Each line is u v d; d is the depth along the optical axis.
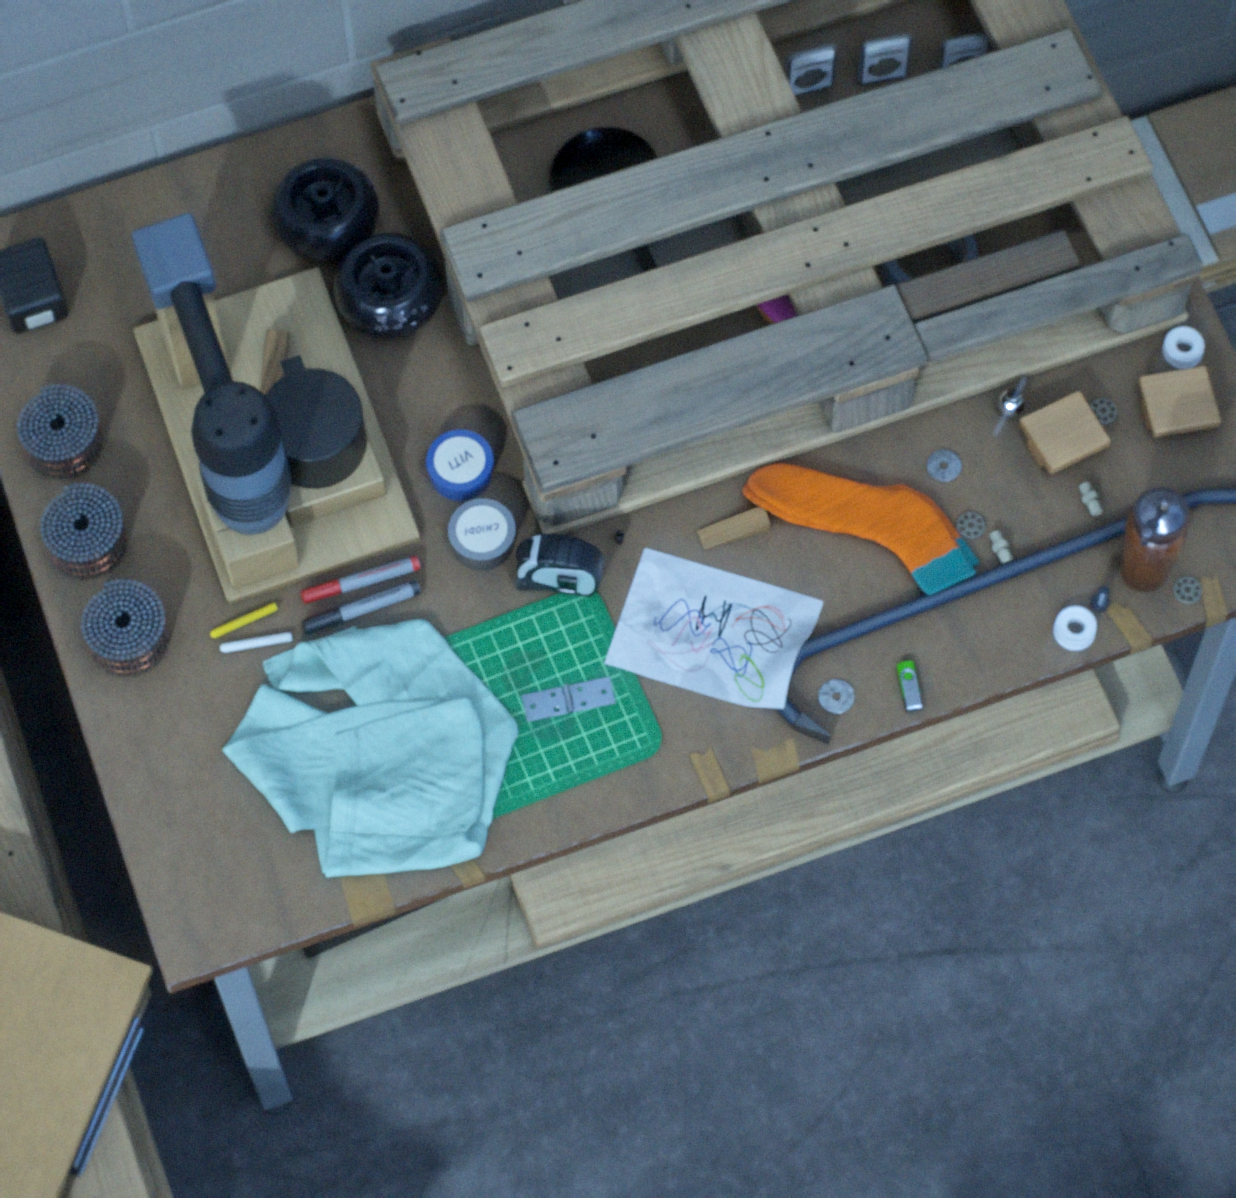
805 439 3.975
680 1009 4.504
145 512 3.969
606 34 4.058
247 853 3.800
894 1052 4.477
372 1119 4.448
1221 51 4.904
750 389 3.866
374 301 3.990
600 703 3.863
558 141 4.162
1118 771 4.631
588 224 3.954
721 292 3.917
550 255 3.938
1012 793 4.620
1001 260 3.930
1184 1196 4.394
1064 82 4.026
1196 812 4.606
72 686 3.883
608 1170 4.418
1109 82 4.869
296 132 4.172
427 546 3.948
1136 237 3.964
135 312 4.074
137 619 3.855
